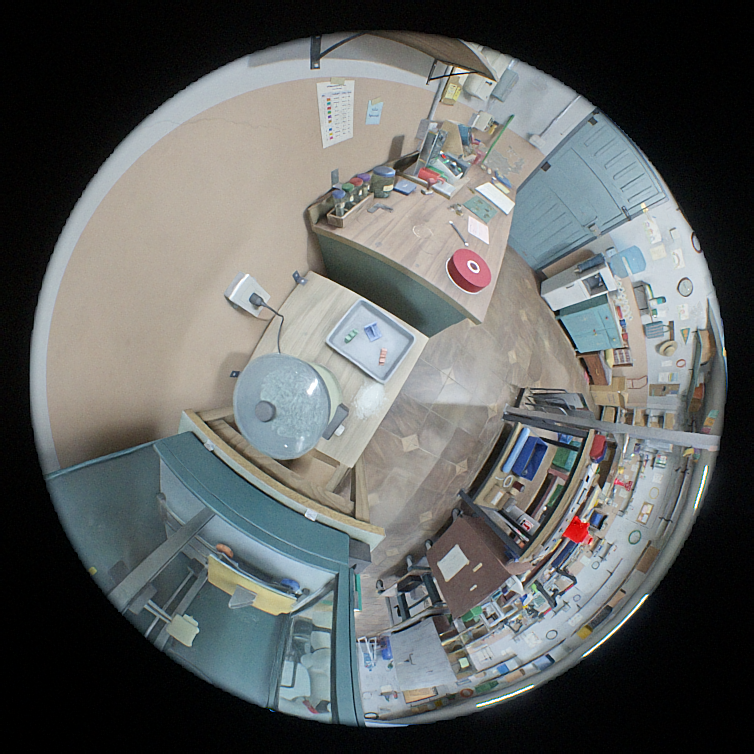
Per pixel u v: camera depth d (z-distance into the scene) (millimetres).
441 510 1174
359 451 489
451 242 372
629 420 1016
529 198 696
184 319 183
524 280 1363
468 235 383
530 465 1027
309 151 140
